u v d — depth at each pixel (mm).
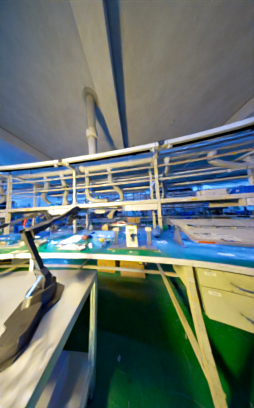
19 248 1004
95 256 720
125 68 1509
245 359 823
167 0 1202
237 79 1825
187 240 960
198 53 1494
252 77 1851
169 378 717
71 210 729
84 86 1660
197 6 1254
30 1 1200
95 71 1323
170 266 1749
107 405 657
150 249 747
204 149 1312
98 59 1248
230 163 1323
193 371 745
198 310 623
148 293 1225
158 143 1033
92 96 1750
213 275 618
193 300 629
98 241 1035
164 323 948
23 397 316
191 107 2081
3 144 2541
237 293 602
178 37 1367
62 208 1546
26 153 2843
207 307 617
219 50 1516
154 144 1047
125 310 1048
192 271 638
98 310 1065
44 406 535
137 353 793
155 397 669
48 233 1450
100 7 1038
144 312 1027
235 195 1105
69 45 1359
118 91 1723
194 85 1772
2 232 2175
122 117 2129
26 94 1796
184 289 1286
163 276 1285
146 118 2186
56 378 583
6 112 2093
